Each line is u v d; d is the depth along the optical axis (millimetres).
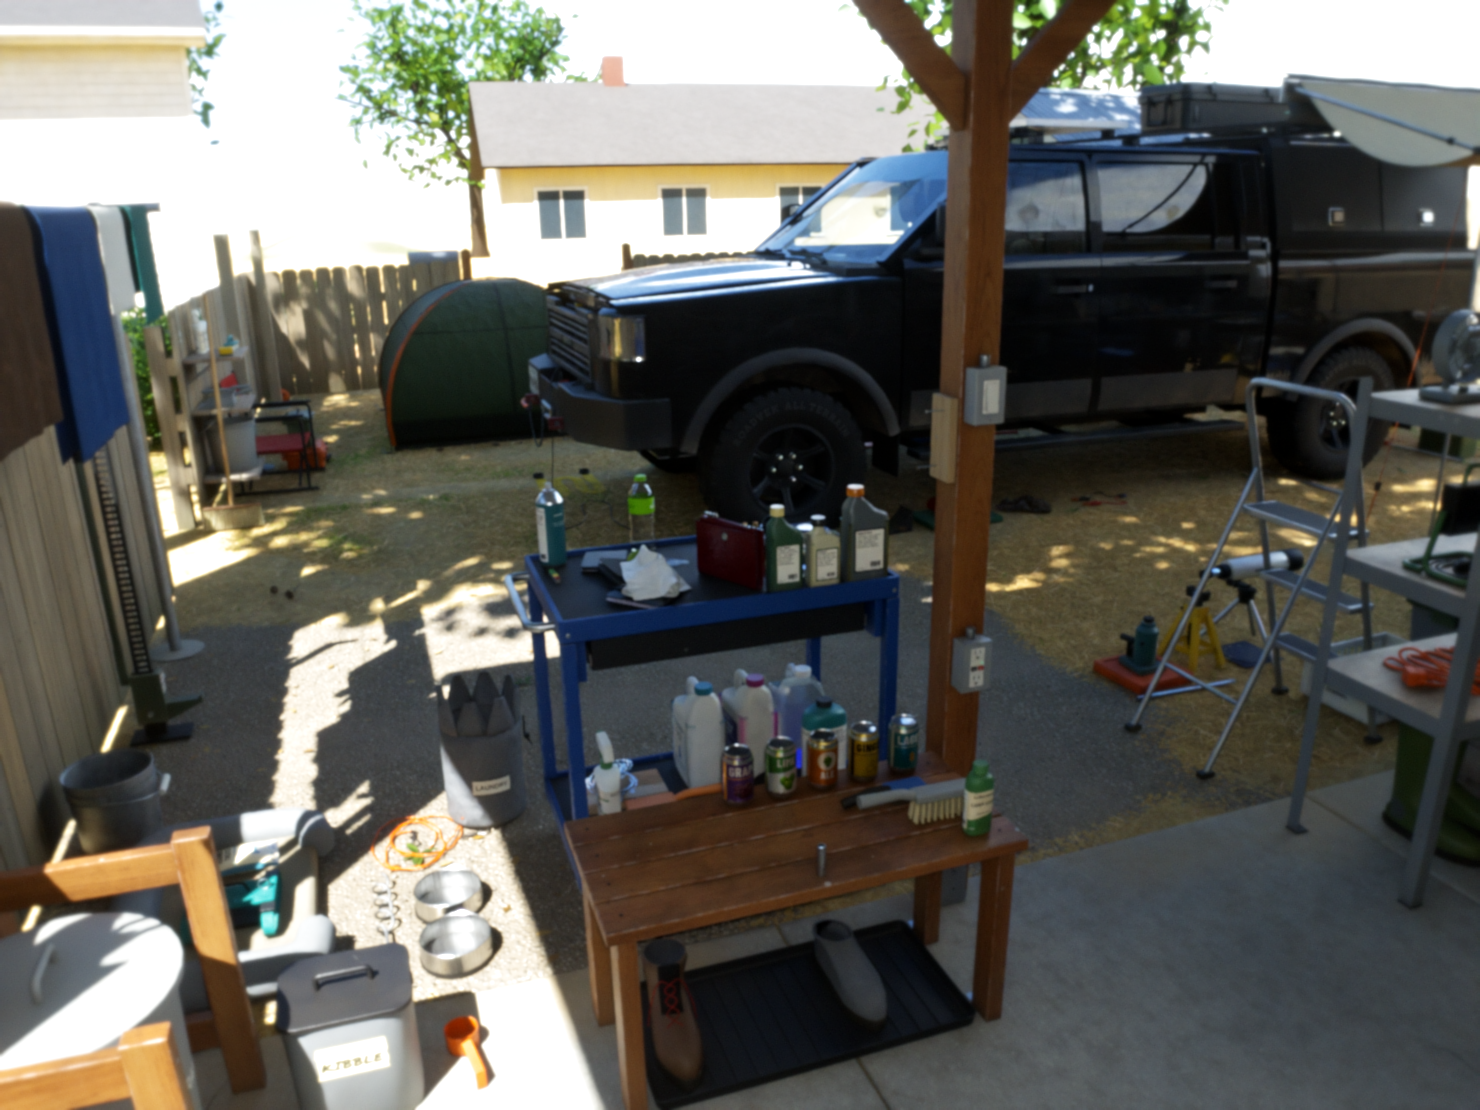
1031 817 3027
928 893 2455
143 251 3490
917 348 5349
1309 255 6004
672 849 2106
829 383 5639
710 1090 2058
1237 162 5835
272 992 2319
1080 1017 2263
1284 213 5978
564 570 2638
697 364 5002
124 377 3913
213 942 1973
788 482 5466
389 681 3964
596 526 5868
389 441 8159
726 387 5049
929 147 6689
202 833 1917
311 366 10172
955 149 2129
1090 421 6476
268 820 2867
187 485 5905
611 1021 2269
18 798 2623
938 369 5425
